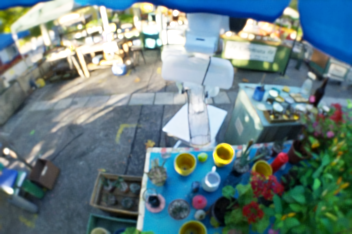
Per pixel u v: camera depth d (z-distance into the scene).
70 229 0.921
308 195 0.267
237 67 3.119
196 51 0.275
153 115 2.127
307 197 0.264
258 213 0.301
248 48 2.758
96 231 0.754
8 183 0.822
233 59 2.987
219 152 0.733
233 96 2.433
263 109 0.864
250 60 2.966
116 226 0.862
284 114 0.784
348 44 0.088
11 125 2.055
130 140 1.790
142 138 1.811
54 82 3.381
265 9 0.184
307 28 0.153
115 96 2.557
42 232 0.804
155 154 0.788
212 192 0.614
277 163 0.561
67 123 2.053
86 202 1.166
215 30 0.287
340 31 0.095
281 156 0.545
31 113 2.327
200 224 0.441
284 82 2.874
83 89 2.859
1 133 1.846
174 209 0.485
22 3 0.221
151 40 4.345
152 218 0.532
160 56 4.022
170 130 1.147
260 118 0.818
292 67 3.694
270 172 0.569
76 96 2.663
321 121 0.516
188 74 0.381
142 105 2.313
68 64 4.497
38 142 1.729
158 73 3.159
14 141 1.706
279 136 0.852
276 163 0.568
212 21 0.273
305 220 0.211
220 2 0.212
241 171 0.605
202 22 0.274
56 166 1.449
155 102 2.364
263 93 0.894
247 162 0.569
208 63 0.350
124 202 0.926
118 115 2.155
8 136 1.790
